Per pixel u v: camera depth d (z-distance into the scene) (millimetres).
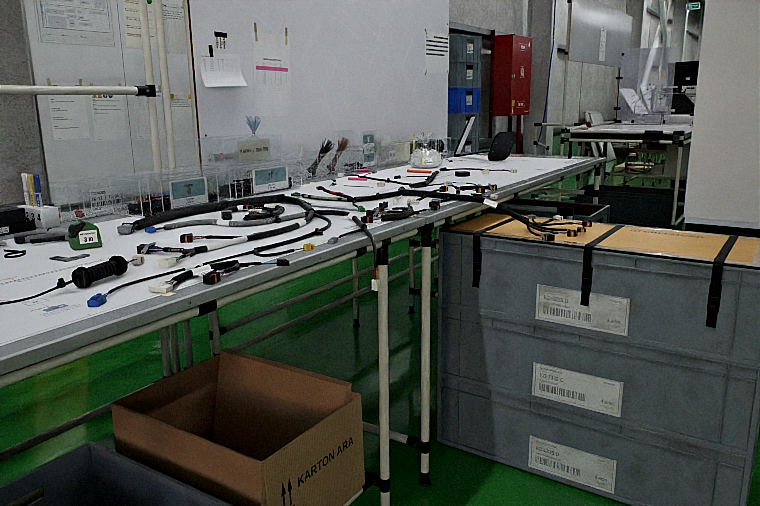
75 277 1190
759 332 1689
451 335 2244
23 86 1865
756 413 1725
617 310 1891
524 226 2204
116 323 1017
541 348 2057
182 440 1591
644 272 1826
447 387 2292
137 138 3786
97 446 1674
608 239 1991
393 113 3622
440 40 3987
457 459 2266
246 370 1967
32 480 1562
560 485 2107
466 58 5946
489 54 8325
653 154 13734
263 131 2749
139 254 1458
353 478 1776
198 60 2407
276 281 1350
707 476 1842
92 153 3553
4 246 1555
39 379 2959
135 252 1477
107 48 3555
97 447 1670
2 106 3289
